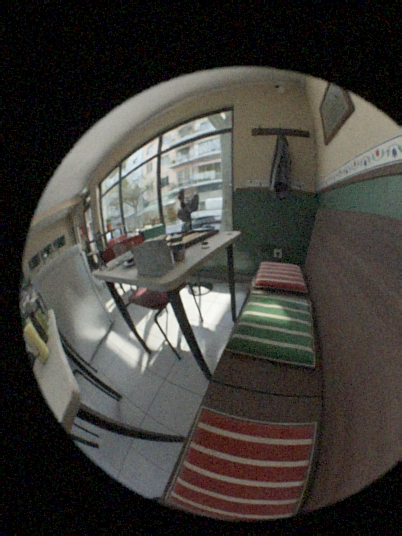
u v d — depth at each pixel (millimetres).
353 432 137
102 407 383
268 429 251
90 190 1279
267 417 307
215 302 1475
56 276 337
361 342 268
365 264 307
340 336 384
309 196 1104
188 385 737
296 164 938
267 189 1164
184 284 911
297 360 447
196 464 145
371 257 277
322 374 415
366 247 302
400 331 146
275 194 1125
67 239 2136
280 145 775
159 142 913
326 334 493
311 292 825
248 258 1657
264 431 245
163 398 626
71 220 1987
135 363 796
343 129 223
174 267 384
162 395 642
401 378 103
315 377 406
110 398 479
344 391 255
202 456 170
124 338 977
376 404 130
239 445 208
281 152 810
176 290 414
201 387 736
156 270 332
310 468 136
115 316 1209
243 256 1657
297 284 850
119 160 971
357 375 235
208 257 489
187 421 532
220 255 1717
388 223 191
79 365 284
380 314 220
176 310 440
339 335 392
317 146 683
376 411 119
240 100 461
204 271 1904
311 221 1245
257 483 105
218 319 1264
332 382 332
